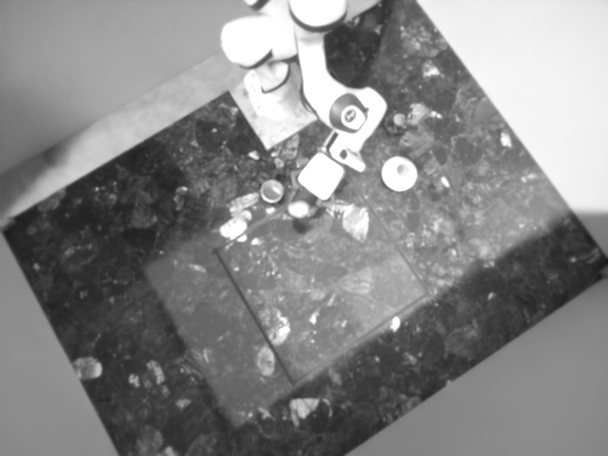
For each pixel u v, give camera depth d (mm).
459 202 1188
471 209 1185
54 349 1096
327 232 1176
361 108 775
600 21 801
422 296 1149
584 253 1166
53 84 1694
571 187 1135
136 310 1144
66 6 1406
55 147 2065
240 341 1131
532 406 818
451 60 1254
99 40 1622
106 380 1116
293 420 1101
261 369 1120
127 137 2073
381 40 1264
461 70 1249
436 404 1052
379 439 1058
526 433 756
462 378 1099
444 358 1124
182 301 1148
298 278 1157
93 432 1050
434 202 1189
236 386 1114
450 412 977
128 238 1174
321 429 1097
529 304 1145
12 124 1769
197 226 1179
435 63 1252
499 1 996
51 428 932
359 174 1201
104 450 1048
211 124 1224
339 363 1122
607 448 621
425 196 1191
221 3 1824
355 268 1161
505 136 1218
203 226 1179
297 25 641
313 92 808
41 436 893
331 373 1119
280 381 1116
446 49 1259
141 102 2100
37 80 1627
